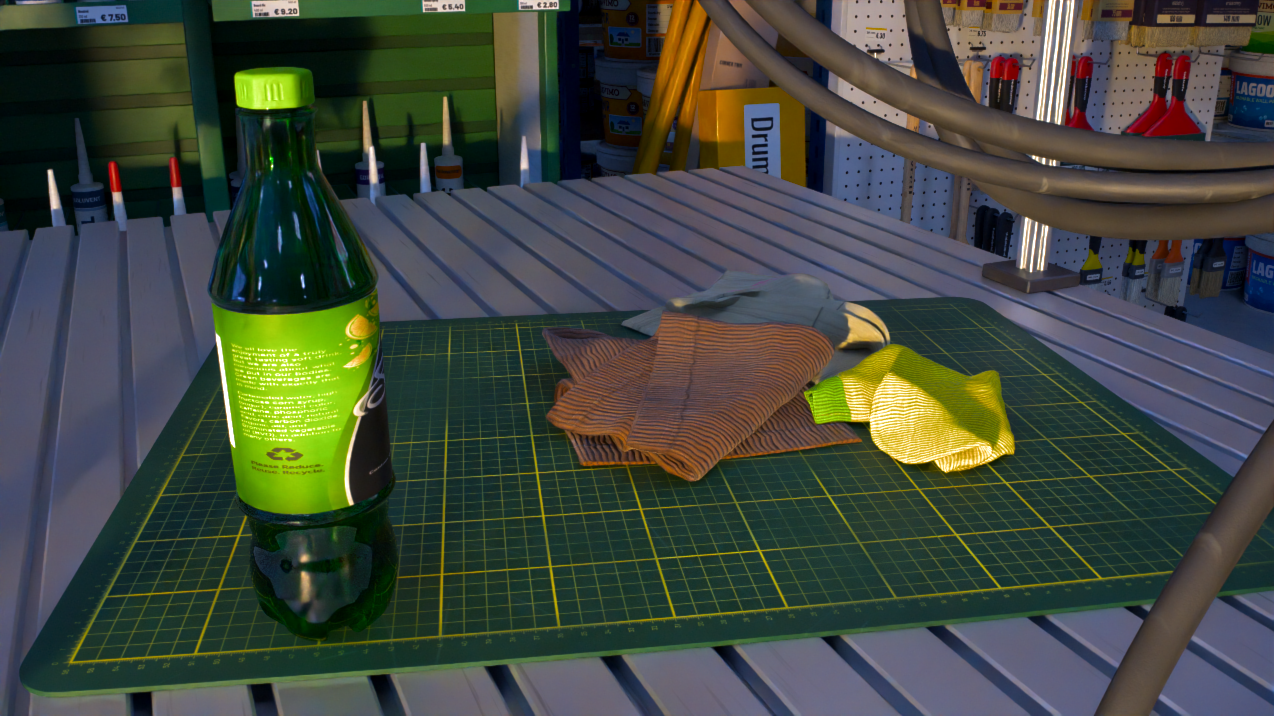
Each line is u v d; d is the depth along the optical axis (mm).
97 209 1732
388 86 1915
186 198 1840
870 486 599
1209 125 2348
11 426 674
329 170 1916
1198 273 2320
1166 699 431
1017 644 466
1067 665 452
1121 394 730
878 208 2084
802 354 694
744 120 1836
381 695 452
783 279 871
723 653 478
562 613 484
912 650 463
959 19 1922
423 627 473
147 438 660
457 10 1511
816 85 247
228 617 478
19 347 810
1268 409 706
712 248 1080
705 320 721
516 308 900
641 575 514
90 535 549
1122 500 583
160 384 742
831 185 2027
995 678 454
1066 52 904
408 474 611
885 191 2078
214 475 608
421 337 825
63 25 1333
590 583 507
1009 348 806
